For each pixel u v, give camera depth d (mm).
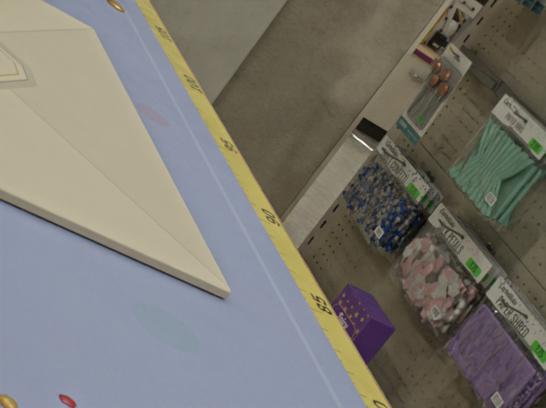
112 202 313
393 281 2735
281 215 3406
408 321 2643
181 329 284
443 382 2486
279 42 3135
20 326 238
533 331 2245
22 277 256
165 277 304
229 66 2991
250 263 351
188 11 2887
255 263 354
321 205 4262
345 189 3014
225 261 340
